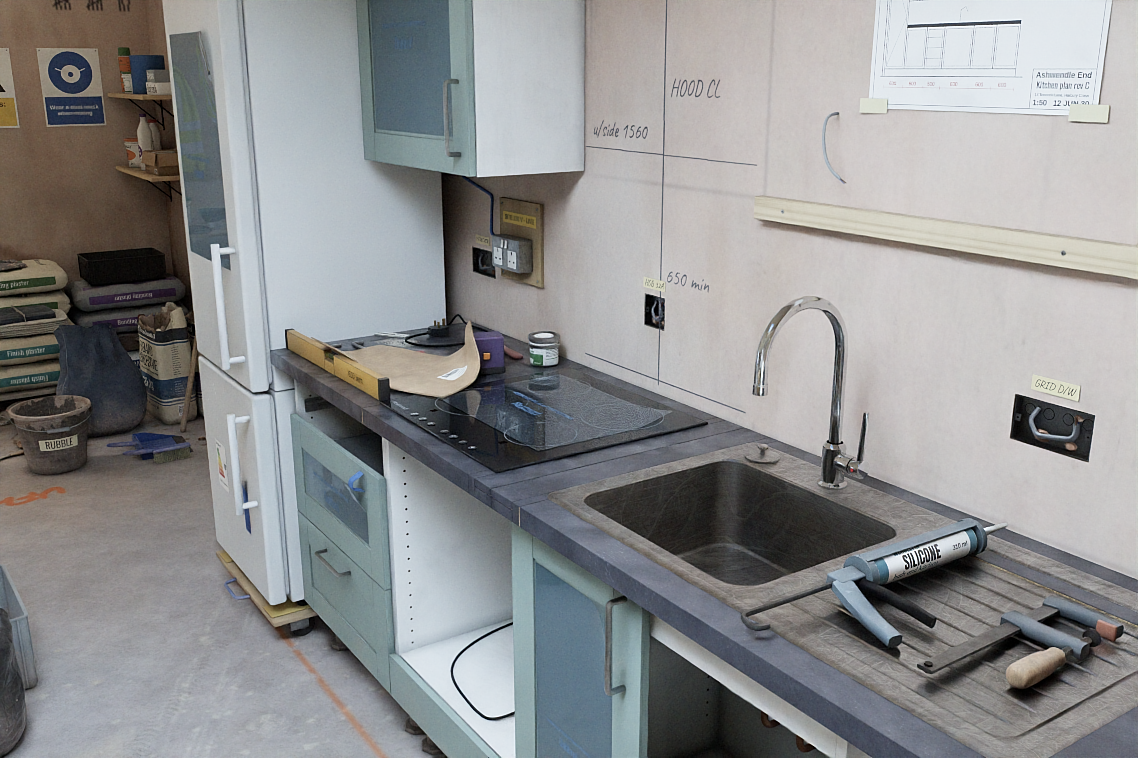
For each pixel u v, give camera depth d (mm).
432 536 2587
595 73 2515
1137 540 1582
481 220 3081
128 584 3554
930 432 1867
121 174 5950
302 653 3133
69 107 5725
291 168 2841
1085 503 1643
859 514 1833
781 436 2182
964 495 1828
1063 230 1603
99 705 2876
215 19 2680
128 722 2801
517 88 2454
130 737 2738
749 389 2240
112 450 4808
